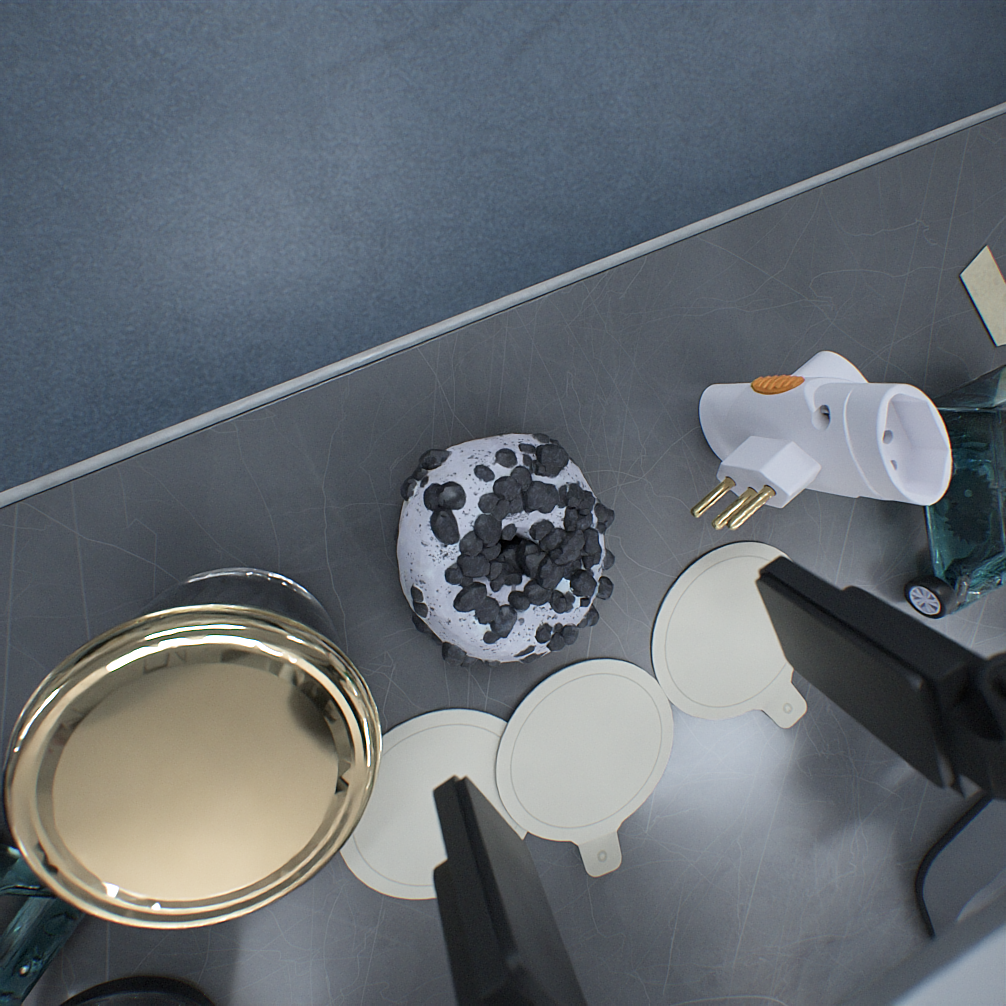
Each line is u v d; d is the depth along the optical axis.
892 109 1.225
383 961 0.241
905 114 1.237
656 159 1.099
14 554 0.178
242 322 0.949
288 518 0.199
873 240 0.247
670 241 0.224
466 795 0.114
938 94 1.251
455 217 1.014
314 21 0.904
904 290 0.256
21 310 0.863
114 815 0.135
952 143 0.250
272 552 0.200
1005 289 0.271
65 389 0.896
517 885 0.107
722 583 0.255
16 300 0.859
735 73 1.113
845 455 0.175
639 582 0.244
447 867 0.112
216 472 0.190
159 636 0.131
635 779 0.260
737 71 1.113
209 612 0.136
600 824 0.258
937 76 1.242
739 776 0.279
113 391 0.915
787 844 0.297
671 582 0.248
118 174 0.867
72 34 0.824
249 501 0.195
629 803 0.261
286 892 0.150
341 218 0.964
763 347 0.241
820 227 0.238
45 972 0.203
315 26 0.905
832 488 0.194
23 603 0.181
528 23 0.992
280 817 0.146
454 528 0.182
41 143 0.835
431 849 0.237
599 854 0.258
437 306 1.032
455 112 0.984
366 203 0.970
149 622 0.132
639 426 0.231
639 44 1.052
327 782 0.148
